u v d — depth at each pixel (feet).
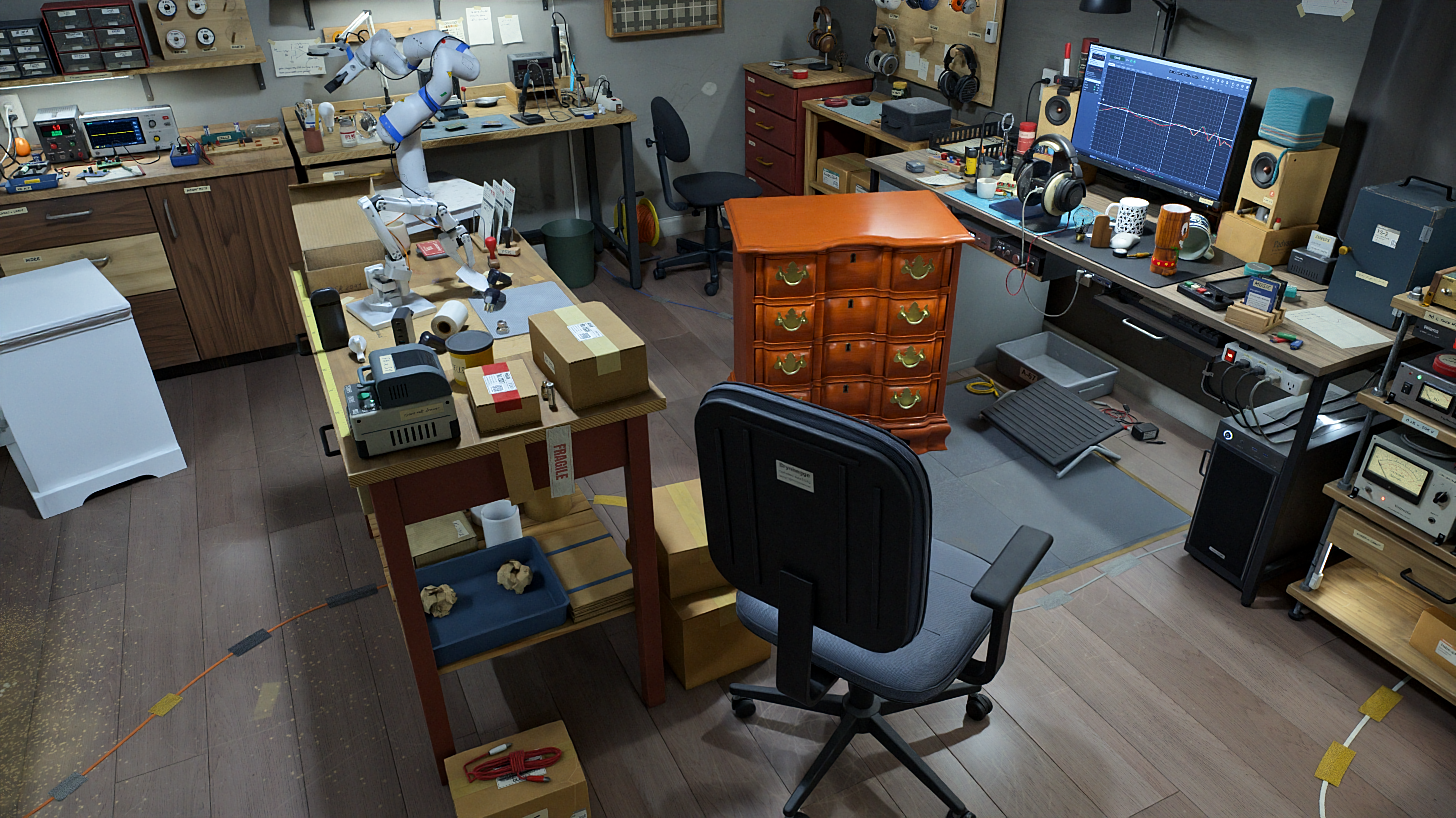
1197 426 11.181
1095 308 12.216
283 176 11.898
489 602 7.417
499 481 6.198
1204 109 9.187
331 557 9.430
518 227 15.585
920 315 10.019
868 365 10.407
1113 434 10.530
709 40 15.570
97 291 9.989
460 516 7.977
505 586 7.519
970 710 7.583
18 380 9.460
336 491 10.378
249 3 12.612
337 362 6.789
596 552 7.671
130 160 11.809
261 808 7.002
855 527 5.120
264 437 11.332
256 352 12.921
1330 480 8.525
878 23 14.657
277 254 12.278
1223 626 8.463
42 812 6.996
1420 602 8.210
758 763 7.284
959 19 13.042
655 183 16.287
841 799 7.003
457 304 7.144
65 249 11.233
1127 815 6.860
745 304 9.899
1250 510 8.465
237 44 12.347
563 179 15.551
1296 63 9.184
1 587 9.114
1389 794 6.982
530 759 6.771
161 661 8.266
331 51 12.024
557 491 6.270
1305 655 8.155
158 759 7.386
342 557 9.428
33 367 9.505
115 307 9.695
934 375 10.493
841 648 6.148
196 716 7.743
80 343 9.702
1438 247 7.592
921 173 11.632
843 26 15.677
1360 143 8.733
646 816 6.904
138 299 11.810
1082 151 10.614
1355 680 7.911
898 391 10.467
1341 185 8.990
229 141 12.490
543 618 7.065
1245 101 8.801
